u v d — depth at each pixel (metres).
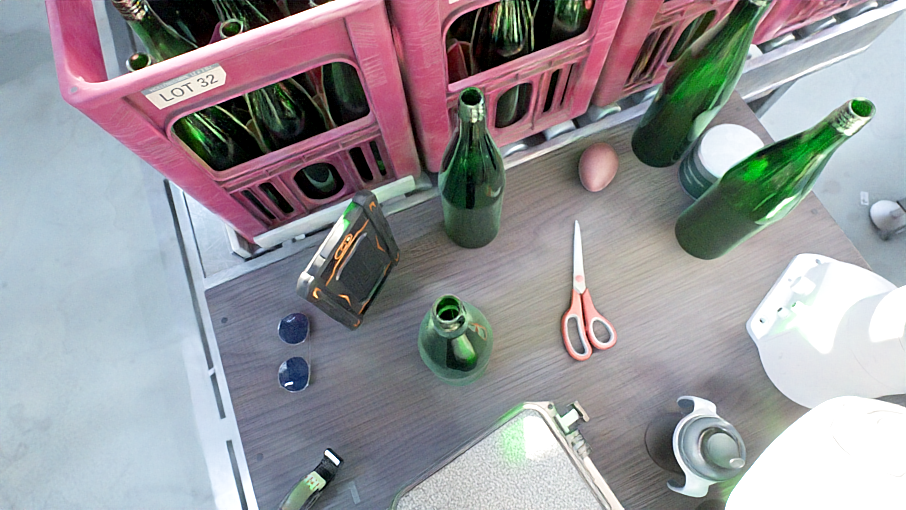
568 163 0.762
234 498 1.212
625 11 0.605
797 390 0.616
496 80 0.603
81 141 1.583
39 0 1.796
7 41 1.737
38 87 1.663
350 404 0.654
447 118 0.631
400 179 0.716
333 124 0.676
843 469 0.205
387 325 0.688
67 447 1.268
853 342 0.513
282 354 0.680
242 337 0.691
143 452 1.257
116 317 1.380
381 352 0.676
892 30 1.601
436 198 0.751
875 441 0.208
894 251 1.354
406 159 0.681
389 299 0.701
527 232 0.726
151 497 1.221
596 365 0.659
